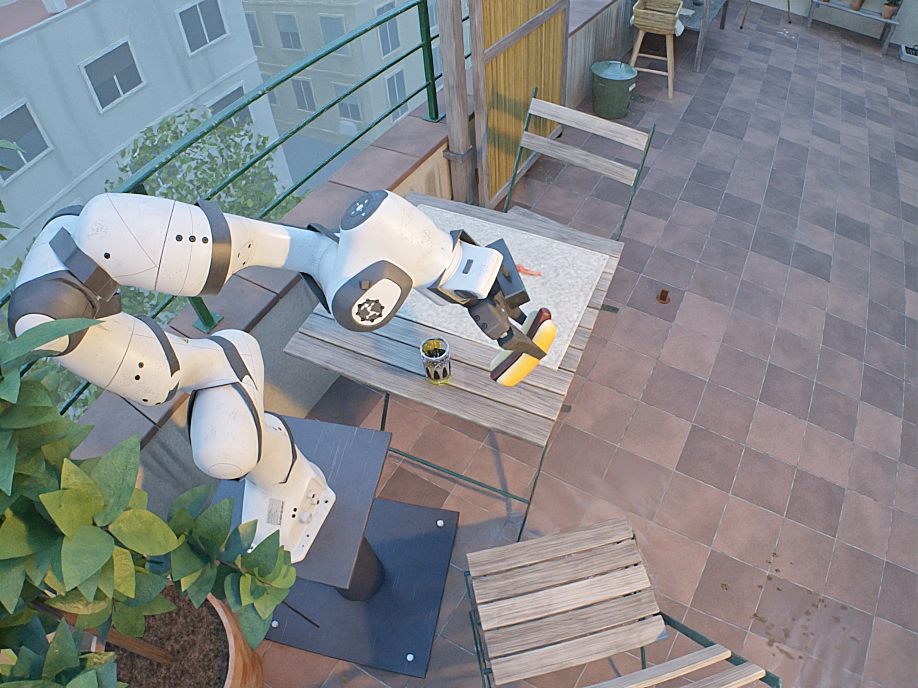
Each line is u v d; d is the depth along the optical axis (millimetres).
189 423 792
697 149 2886
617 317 2159
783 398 1879
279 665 1425
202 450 740
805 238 2406
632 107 3196
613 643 1020
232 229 633
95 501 462
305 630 1480
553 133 2714
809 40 4073
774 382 1925
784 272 2271
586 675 1377
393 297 703
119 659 1137
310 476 1023
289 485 980
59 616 803
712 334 2081
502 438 1862
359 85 1674
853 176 2732
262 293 1572
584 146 2925
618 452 1801
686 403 1898
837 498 1619
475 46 1788
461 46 1770
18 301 503
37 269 526
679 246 2396
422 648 1442
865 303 2137
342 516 1063
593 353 2058
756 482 1691
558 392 1098
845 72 3663
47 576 457
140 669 1127
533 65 2246
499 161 2314
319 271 772
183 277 590
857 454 1709
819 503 1618
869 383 1884
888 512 1561
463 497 1739
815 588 1447
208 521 746
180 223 576
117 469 490
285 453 938
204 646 1174
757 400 1885
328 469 1128
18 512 436
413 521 1683
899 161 2848
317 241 765
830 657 1310
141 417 1324
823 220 2488
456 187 2222
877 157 2868
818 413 1827
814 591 1443
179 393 1366
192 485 1540
